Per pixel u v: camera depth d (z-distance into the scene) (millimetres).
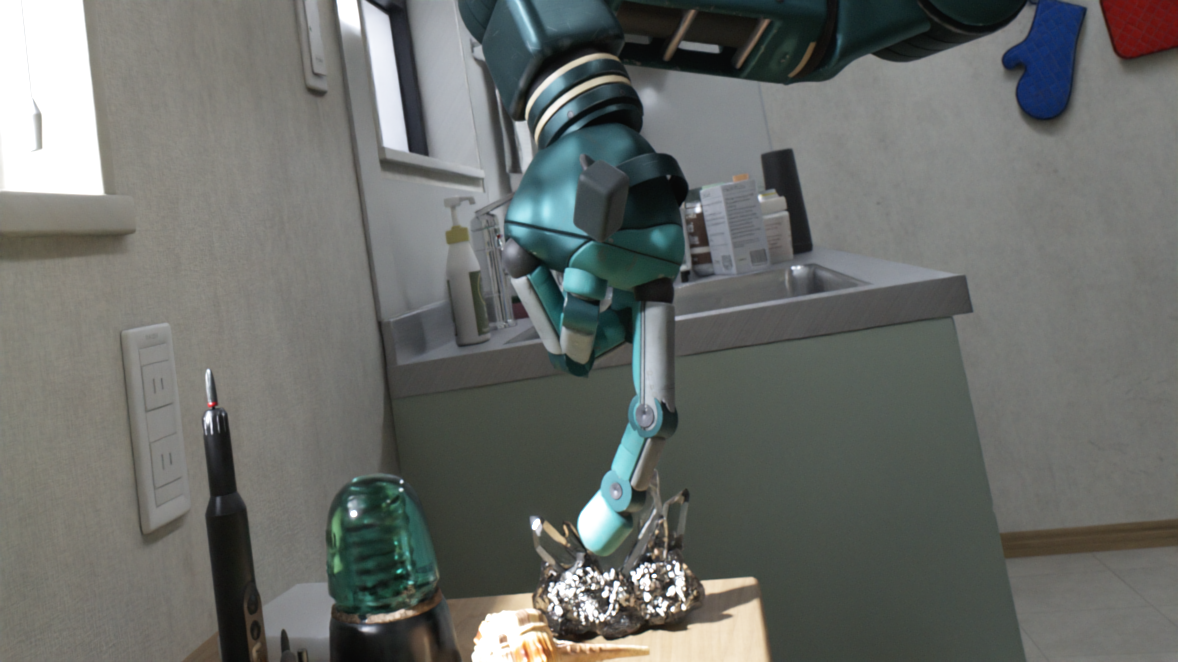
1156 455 3067
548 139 585
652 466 539
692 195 2712
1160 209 3101
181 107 950
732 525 1207
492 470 1317
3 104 825
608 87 574
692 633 647
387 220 1493
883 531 1149
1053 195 3205
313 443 1107
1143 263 3108
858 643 1151
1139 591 2775
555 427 1291
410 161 1643
